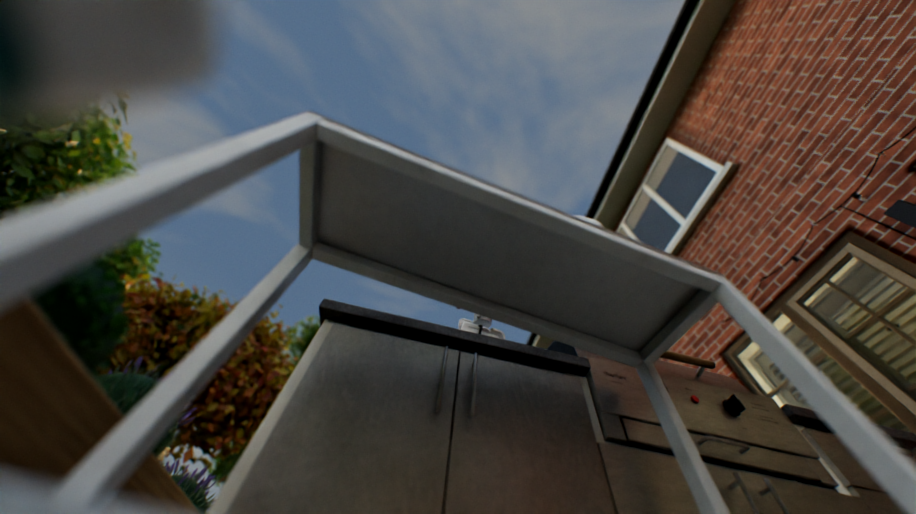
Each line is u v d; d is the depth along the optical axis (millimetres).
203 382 517
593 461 804
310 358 875
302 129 592
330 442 701
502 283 874
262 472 630
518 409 873
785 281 2346
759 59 2962
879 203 1909
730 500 805
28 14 81
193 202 387
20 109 93
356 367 862
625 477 790
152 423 433
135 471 549
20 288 244
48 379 394
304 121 617
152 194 330
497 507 675
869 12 2160
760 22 3036
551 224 722
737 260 2770
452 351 981
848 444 489
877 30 2094
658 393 861
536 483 731
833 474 968
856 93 2140
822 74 2381
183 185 365
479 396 877
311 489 626
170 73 127
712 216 3138
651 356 936
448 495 672
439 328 1011
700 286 784
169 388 471
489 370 955
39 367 383
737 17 3339
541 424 853
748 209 2764
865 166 2012
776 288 2399
